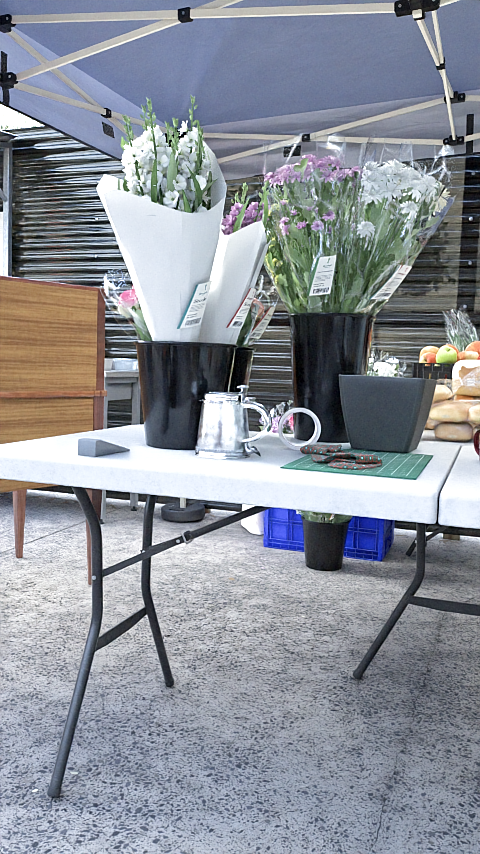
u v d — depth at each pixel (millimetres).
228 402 1391
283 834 1410
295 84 3512
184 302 1421
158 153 1319
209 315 1552
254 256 1485
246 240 1484
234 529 3980
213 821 1443
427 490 1109
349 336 1713
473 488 1142
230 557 3405
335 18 3108
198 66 3460
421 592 2966
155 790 1541
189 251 1363
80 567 3163
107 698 1951
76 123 3149
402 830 1434
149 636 2399
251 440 1393
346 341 1713
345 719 1878
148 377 1512
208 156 1403
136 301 1562
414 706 1966
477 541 3884
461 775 1636
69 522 4020
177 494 1245
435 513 1101
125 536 3743
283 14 2218
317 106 3674
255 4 3127
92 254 4489
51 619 2525
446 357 2379
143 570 1836
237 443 1399
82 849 1349
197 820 1445
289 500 1174
